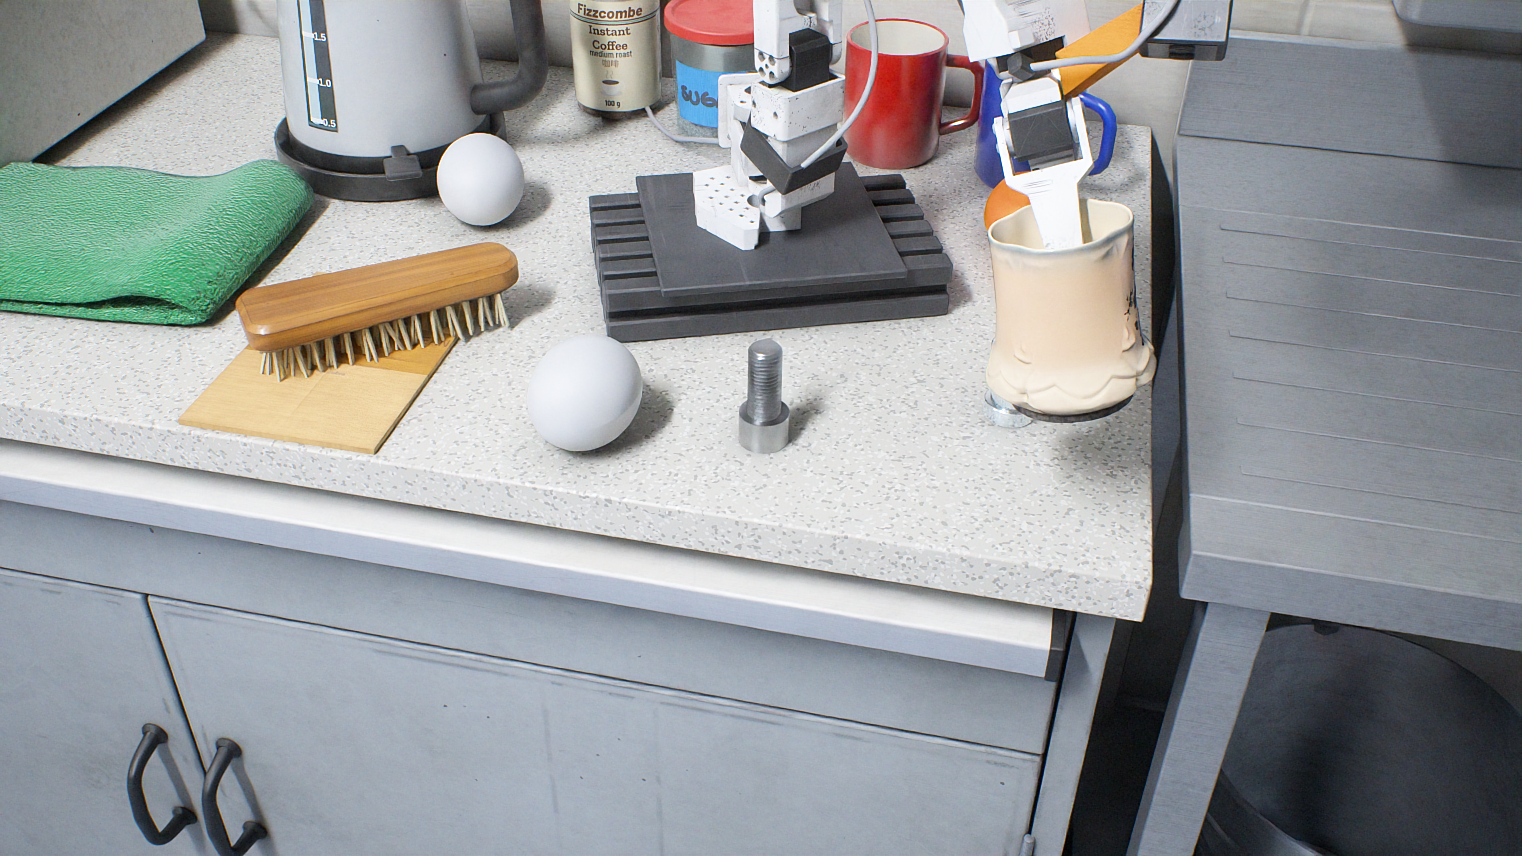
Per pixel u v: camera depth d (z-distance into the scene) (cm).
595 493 79.0
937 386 87.8
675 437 83.3
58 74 110.0
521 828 104.5
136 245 94.8
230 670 101.1
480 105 108.1
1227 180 110.9
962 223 104.8
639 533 79.8
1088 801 144.8
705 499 78.7
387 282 87.8
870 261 90.9
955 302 95.8
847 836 96.4
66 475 88.6
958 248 101.8
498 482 80.0
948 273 92.4
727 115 96.1
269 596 95.3
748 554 78.9
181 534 93.5
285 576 93.7
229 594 96.1
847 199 97.8
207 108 119.9
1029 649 77.8
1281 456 82.4
